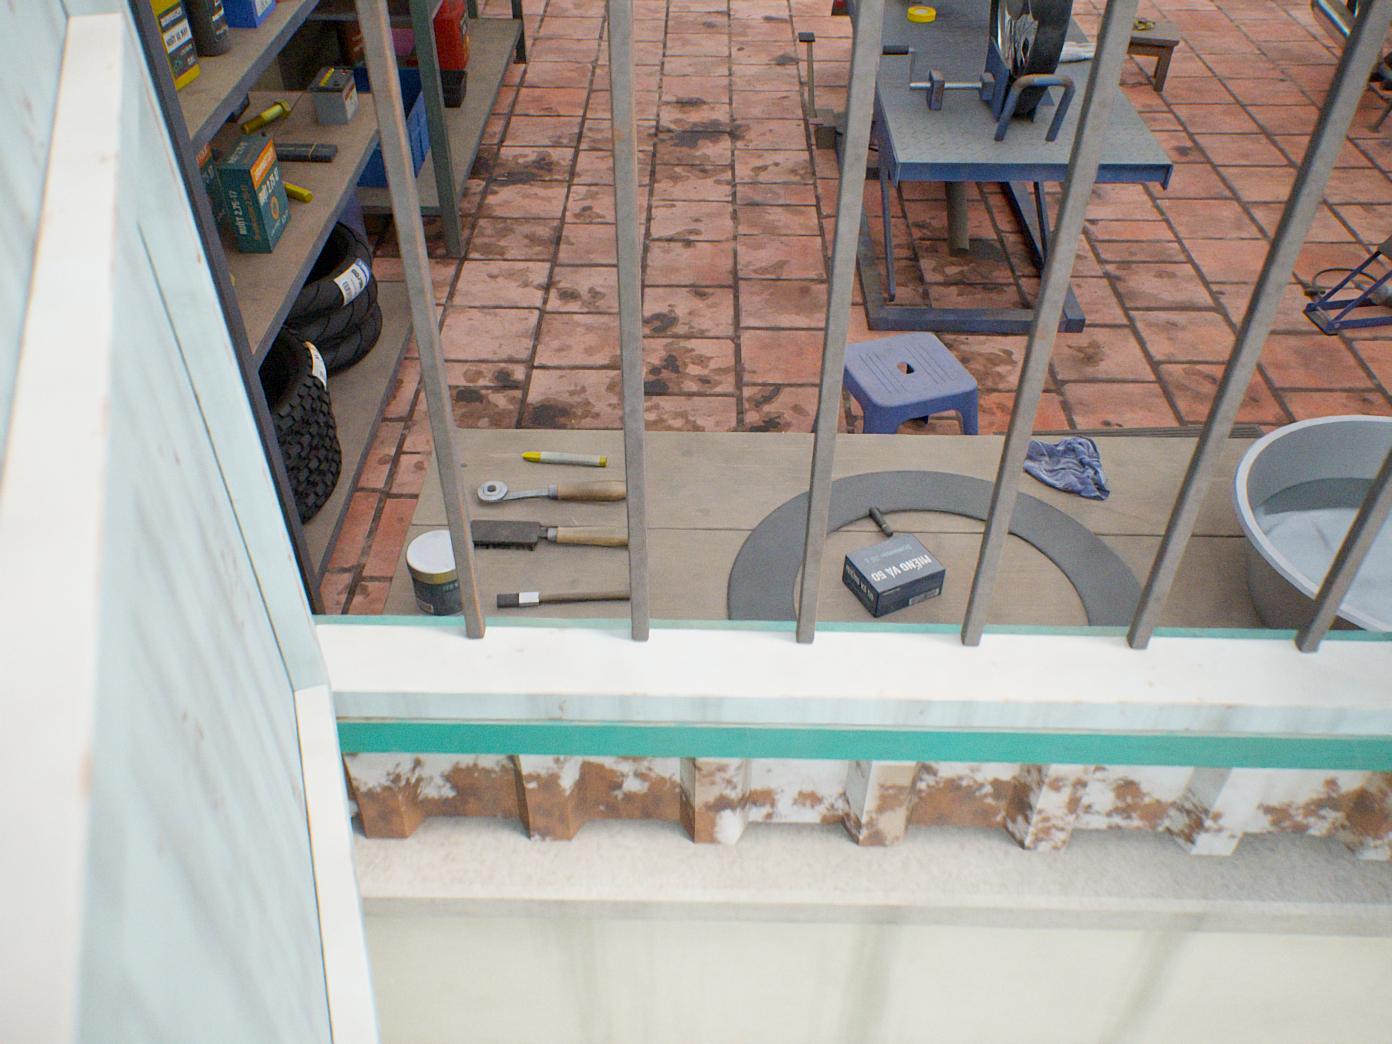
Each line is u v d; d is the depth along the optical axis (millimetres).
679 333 3222
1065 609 1325
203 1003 333
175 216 535
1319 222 3730
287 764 637
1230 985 956
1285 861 886
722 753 812
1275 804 881
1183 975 948
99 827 193
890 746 804
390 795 864
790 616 1306
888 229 3338
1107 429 2889
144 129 508
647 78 4650
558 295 3374
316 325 2759
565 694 774
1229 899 862
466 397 2985
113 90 415
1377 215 3766
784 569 1362
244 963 403
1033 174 2701
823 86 4600
